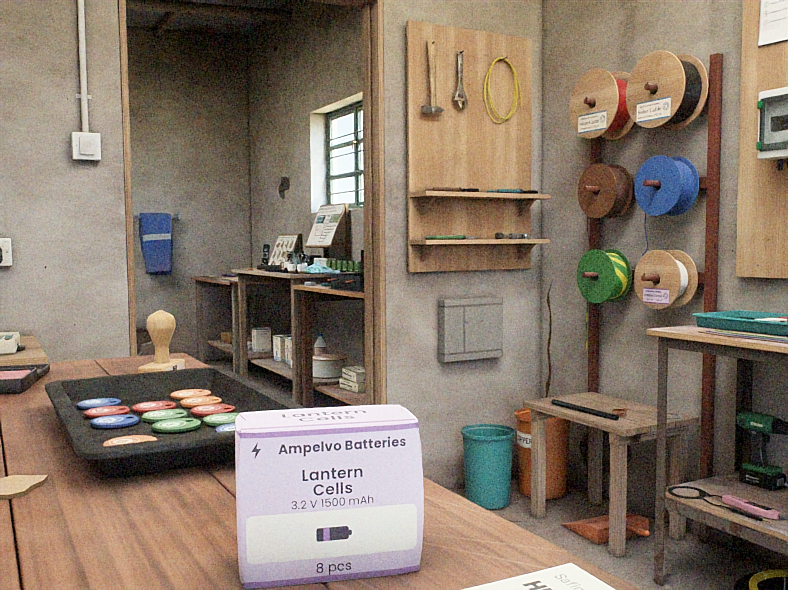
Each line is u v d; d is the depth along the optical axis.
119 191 2.583
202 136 6.820
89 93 2.519
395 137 3.075
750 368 2.516
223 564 0.364
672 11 2.767
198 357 6.750
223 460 0.531
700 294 2.711
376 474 0.345
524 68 3.308
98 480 0.495
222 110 6.892
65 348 2.531
